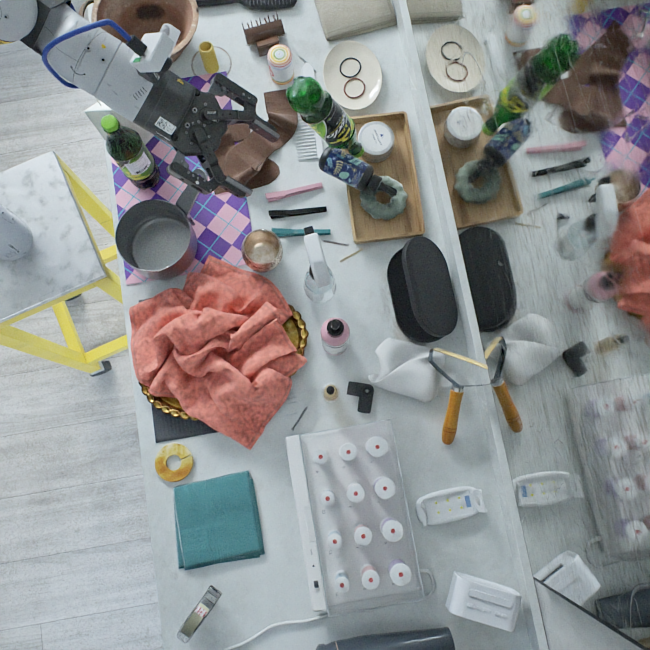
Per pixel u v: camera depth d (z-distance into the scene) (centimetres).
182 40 133.3
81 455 204.8
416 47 127.5
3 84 228.5
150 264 125.9
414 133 130.6
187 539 116.3
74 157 223.1
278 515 117.5
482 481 118.1
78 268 135.5
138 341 121.8
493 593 106.9
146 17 135.0
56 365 210.1
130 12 133.6
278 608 114.6
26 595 197.5
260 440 120.0
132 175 120.1
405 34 128.6
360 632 113.7
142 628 195.3
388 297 124.6
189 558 115.6
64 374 209.6
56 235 136.8
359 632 113.7
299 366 118.8
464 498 116.4
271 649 113.4
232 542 115.9
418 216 126.8
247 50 134.4
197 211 127.9
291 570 115.8
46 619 196.1
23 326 212.6
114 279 142.2
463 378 121.5
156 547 116.8
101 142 224.0
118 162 115.2
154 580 197.7
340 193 128.5
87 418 206.9
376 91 131.0
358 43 132.6
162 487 118.7
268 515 117.5
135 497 202.3
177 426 120.5
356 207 127.5
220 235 127.0
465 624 113.7
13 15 66.5
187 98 75.6
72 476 203.7
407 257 115.9
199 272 125.9
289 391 118.1
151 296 125.2
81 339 211.6
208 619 114.5
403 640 108.4
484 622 106.1
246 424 117.8
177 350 117.0
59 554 199.5
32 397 208.4
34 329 212.4
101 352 189.8
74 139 224.3
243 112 81.0
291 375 120.4
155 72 69.1
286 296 124.9
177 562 116.3
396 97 132.1
